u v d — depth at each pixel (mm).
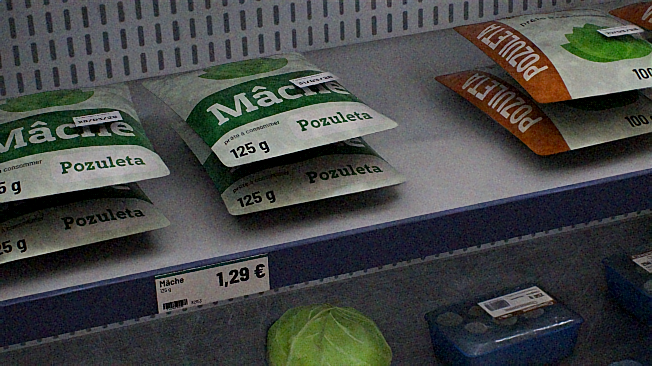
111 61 1796
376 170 1469
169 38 1810
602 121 1543
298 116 1431
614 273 1941
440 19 1931
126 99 1517
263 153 1392
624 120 1548
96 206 1398
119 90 1538
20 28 1740
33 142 1381
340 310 1747
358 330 1720
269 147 1398
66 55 1773
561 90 1500
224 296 1384
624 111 1557
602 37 1568
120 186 1437
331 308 1744
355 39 1900
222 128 1423
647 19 1691
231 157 1386
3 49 1743
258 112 1435
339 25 1884
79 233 1373
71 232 1372
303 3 1854
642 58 1542
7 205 1398
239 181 1448
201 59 1837
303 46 1878
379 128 1437
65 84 1788
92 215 1389
